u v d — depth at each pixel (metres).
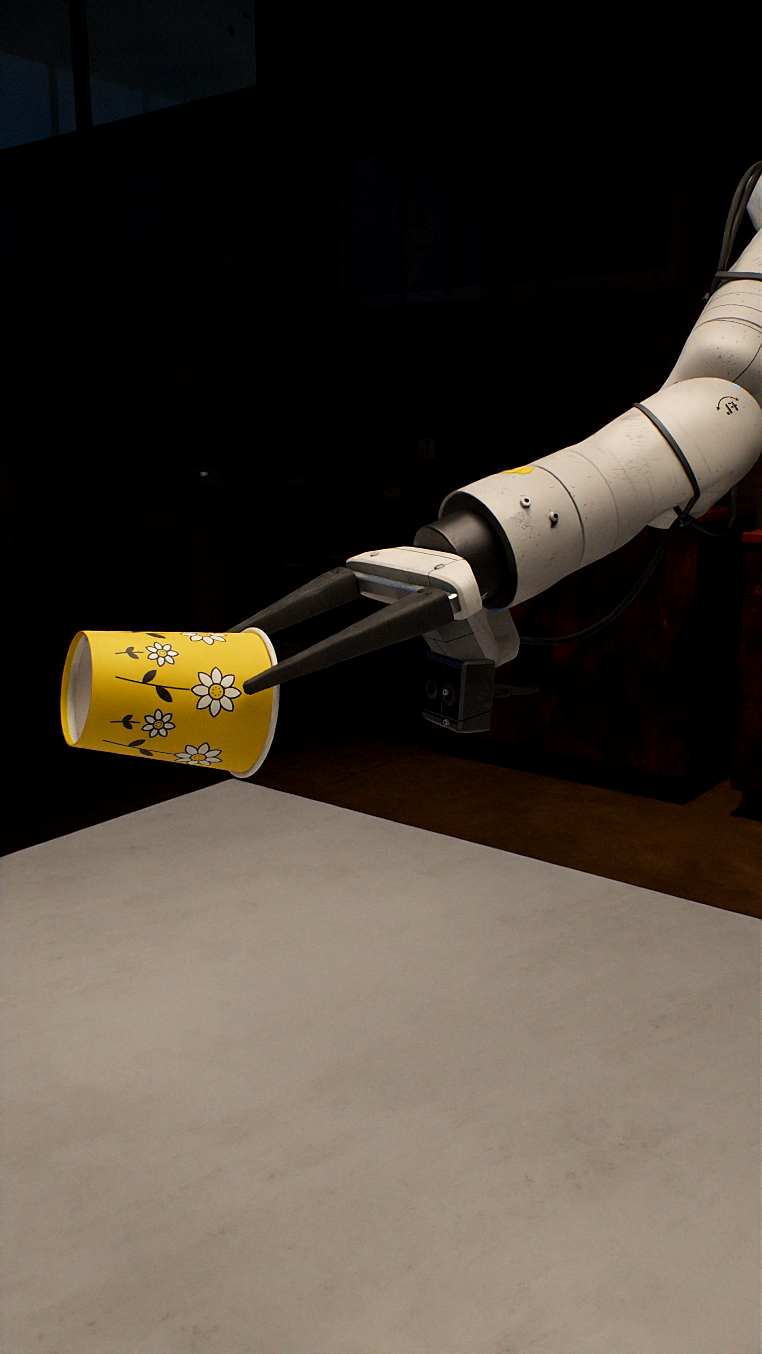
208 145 5.009
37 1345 0.577
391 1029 0.874
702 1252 0.638
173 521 4.887
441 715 0.663
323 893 1.125
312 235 4.744
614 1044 0.851
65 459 6.020
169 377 5.419
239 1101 0.782
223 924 1.057
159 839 1.273
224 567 5.021
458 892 1.126
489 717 0.657
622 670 3.721
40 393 5.605
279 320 4.940
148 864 1.201
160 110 5.241
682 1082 0.802
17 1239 0.651
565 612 3.813
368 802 3.744
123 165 5.359
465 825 3.527
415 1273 0.624
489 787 3.890
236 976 0.958
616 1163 0.715
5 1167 0.714
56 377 5.942
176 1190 0.692
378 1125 0.755
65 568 5.768
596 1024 0.879
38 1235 0.655
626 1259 0.633
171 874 1.174
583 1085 0.799
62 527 6.142
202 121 5.005
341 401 4.251
